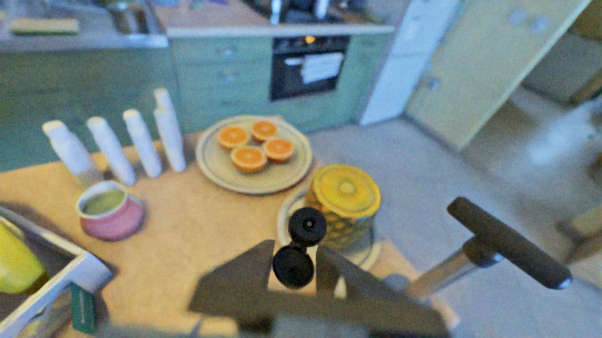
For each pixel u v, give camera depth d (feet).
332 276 0.359
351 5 5.956
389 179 6.306
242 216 1.478
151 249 1.253
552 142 9.360
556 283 0.684
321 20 4.906
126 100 3.736
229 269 0.258
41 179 1.425
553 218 6.318
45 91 3.133
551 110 11.725
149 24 3.626
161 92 1.484
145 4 4.137
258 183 1.644
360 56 5.836
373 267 1.389
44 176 1.442
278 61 4.698
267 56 4.498
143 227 1.327
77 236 1.237
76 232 1.250
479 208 0.801
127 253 1.220
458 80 6.933
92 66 3.212
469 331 4.021
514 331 4.143
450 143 7.644
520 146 8.711
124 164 1.389
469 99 6.845
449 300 4.331
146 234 1.303
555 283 0.685
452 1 5.942
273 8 4.718
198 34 3.570
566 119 11.243
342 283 0.298
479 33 6.203
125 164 1.399
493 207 6.227
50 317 0.953
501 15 5.749
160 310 1.077
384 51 6.165
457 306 4.279
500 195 6.609
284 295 0.203
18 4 3.368
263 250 0.389
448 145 7.716
